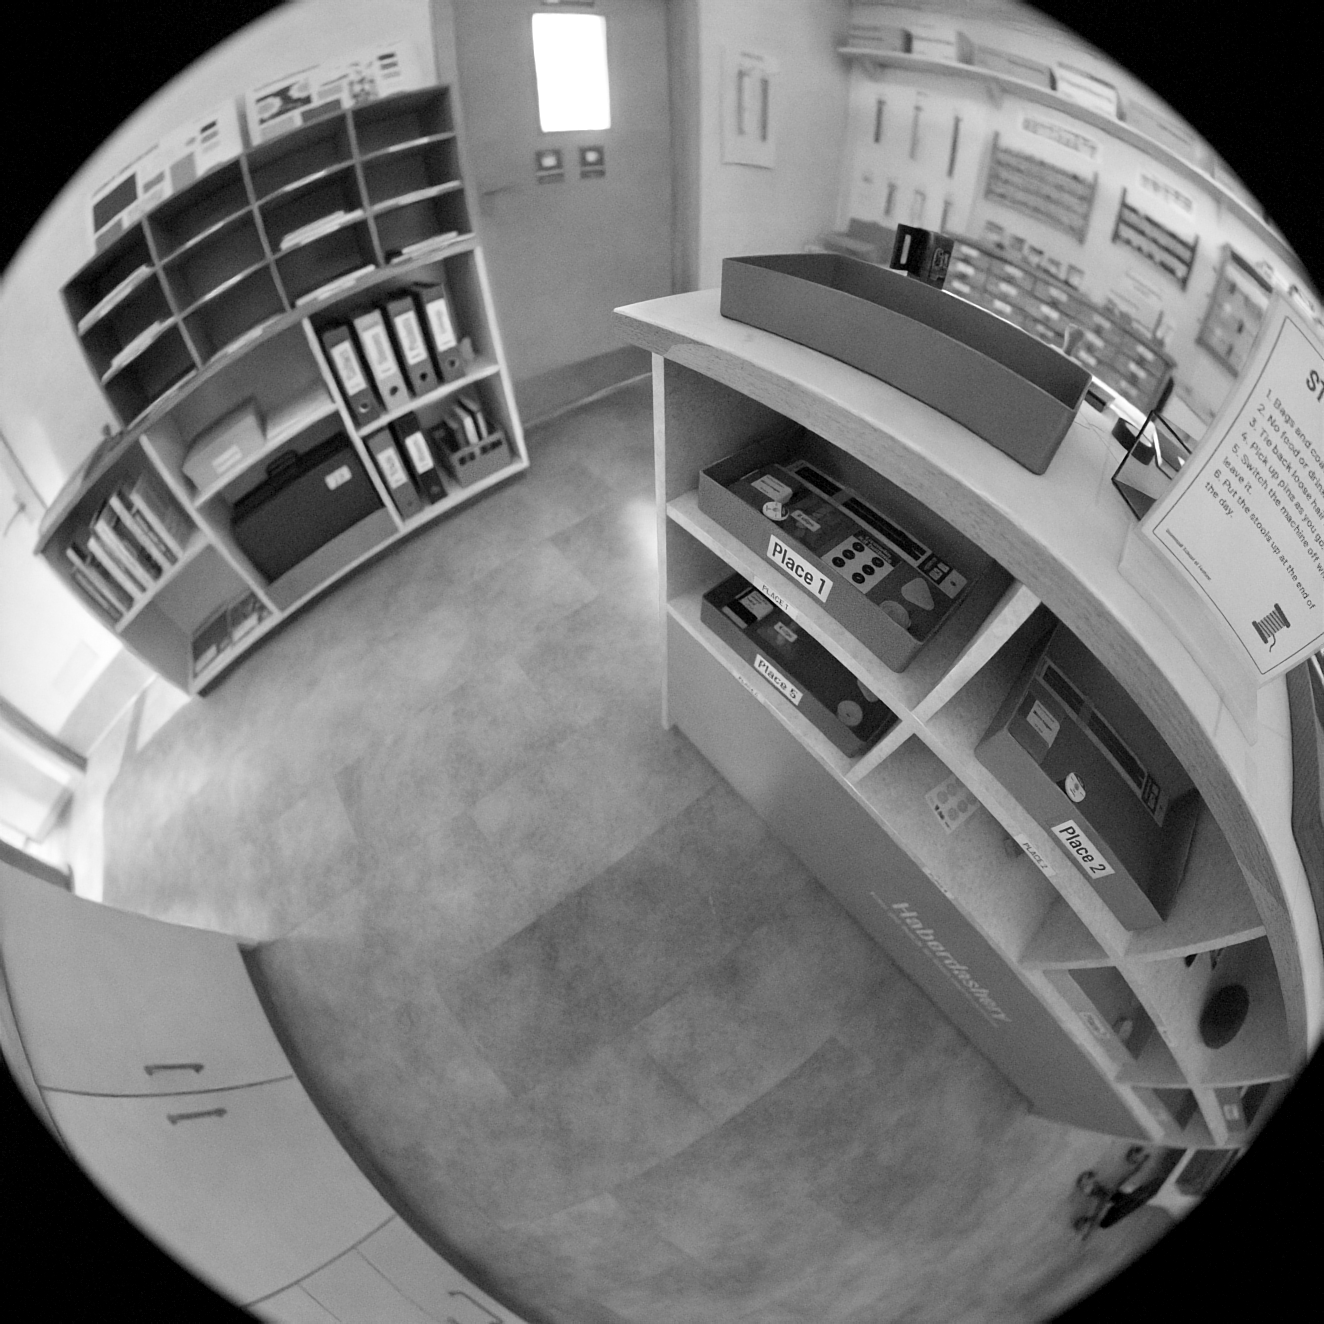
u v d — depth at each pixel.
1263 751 0.111
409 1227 0.381
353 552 1.301
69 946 0.208
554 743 1.098
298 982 0.762
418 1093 0.658
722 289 0.303
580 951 0.857
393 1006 0.766
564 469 1.636
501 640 1.251
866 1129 0.603
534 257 1.262
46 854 0.719
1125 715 0.341
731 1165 0.588
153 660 0.927
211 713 1.144
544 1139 0.625
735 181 1.281
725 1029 0.764
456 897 0.909
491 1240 0.439
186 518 0.972
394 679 1.196
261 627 1.208
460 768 1.066
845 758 0.566
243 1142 0.272
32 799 0.674
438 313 0.957
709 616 0.644
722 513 0.486
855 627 0.418
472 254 0.878
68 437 0.439
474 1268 0.367
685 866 0.948
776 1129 0.631
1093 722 0.363
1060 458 0.235
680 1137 0.634
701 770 1.057
